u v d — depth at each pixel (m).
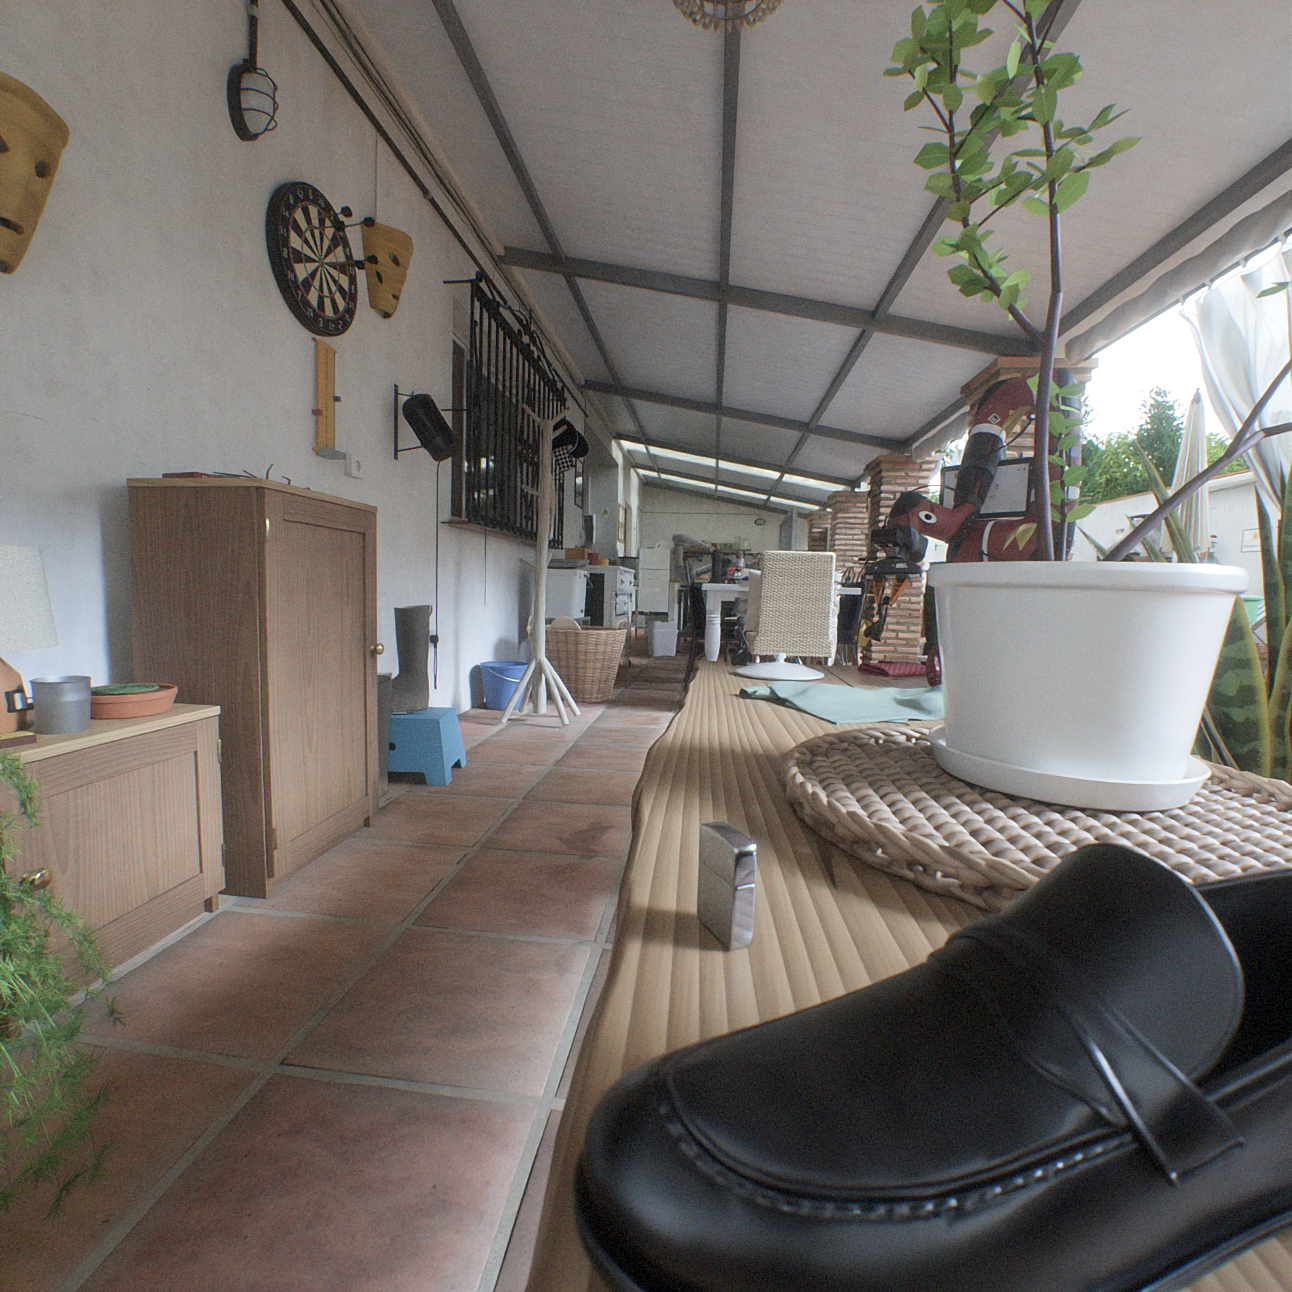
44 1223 0.677
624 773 2.525
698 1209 0.146
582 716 3.616
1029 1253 0.141
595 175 2.906
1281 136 1.866
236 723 1.401
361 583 1.761
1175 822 0.469
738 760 0.691
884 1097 0.165
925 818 0.488
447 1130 0.836
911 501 1.652
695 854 0.440
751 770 0.653
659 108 2.391
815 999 0.284
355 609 1.736
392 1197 0.737
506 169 3.004
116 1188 0.726
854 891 0.391
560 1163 0.201
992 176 2.350
